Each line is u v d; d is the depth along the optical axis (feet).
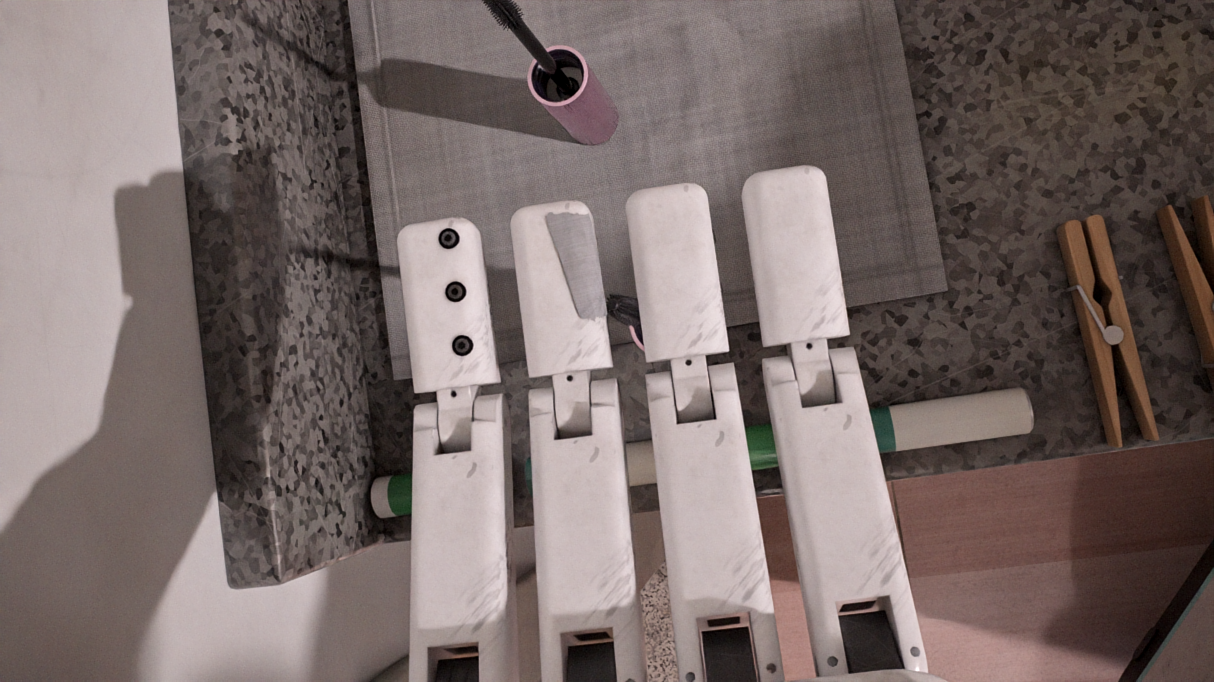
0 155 0.682
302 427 0.930
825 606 0.415
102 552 0.719
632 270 1.018
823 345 0.478
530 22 1.060
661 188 0.486
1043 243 0.940
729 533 0.436
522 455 1.046
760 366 0.995
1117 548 3.573
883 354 0.968
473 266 0.494
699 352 0.476
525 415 1.048
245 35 0.940
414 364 0.492
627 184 1.025
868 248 0.966
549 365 0.482
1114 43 0.936
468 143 1.068
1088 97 0.938
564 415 0.483
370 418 1.082
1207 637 2.629
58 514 0.683
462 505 0.460
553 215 0.485
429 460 0.475
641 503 1.014
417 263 0.491
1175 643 2.768
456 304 0.488
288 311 0.940
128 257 0.804
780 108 0.993
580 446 0.467
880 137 0.969
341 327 1.046
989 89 0.960
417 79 1.087
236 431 0.869
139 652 0.739
